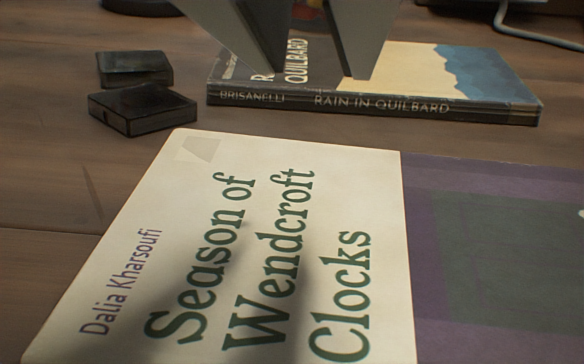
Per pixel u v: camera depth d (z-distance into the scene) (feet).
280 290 0.557
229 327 0.511
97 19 1.658
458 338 0.517
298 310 0.535
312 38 1.458
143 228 0.627
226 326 0.512
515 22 1.928
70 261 0.742
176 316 0.519
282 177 0.737
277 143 0.813
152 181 0.709
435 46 1.466
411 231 0.655
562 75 1.493
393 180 0.748
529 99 1.199
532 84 1.421
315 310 0.536
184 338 0.497
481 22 1.900
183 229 0.630
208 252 0.599
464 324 0.533
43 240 0.776
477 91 1.219
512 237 0.657
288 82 1.195
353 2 0.352
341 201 0.698
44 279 0.710
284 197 0.698
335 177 0.745
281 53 0.467
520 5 2.012
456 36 1.741
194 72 1.346
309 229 0.645
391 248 0.625
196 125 1.106
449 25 1.843
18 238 0.776
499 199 0.725
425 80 1.256
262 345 0.496
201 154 0.773
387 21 0.369
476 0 1.891
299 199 0.696
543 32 1.842
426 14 1.945
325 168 0.763
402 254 0.617
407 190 0.730
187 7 0.384
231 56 1.308
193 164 0.750
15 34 1.499
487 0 1.887
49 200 0.858
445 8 2.034
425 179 0.756
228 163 0.758
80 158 0.970
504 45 1.691
